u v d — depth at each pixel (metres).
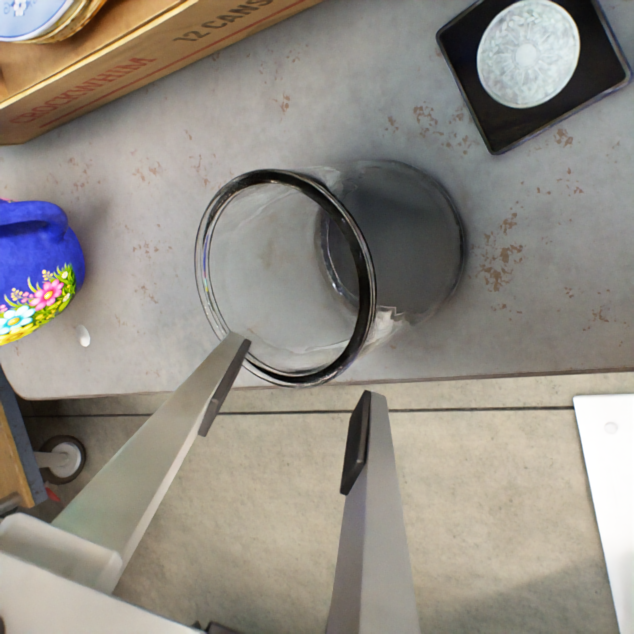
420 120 0.271
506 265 0.265
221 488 1.611
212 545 1.697
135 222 0.396
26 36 0.344
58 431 2.020
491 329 0.277
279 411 1.423
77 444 1.926
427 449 1.212
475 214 0.267
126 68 0.314
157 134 0.365
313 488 1.419
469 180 0.265
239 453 1.535
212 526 1.675
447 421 1.170
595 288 0.247
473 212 0.268
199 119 0.343
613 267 0.241
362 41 0.277
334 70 0.288
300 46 0.295
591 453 1.014
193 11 0.254
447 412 1.165
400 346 0.306
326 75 0.291
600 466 1.011
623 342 0.246
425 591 1.307
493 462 1.136
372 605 0.096
